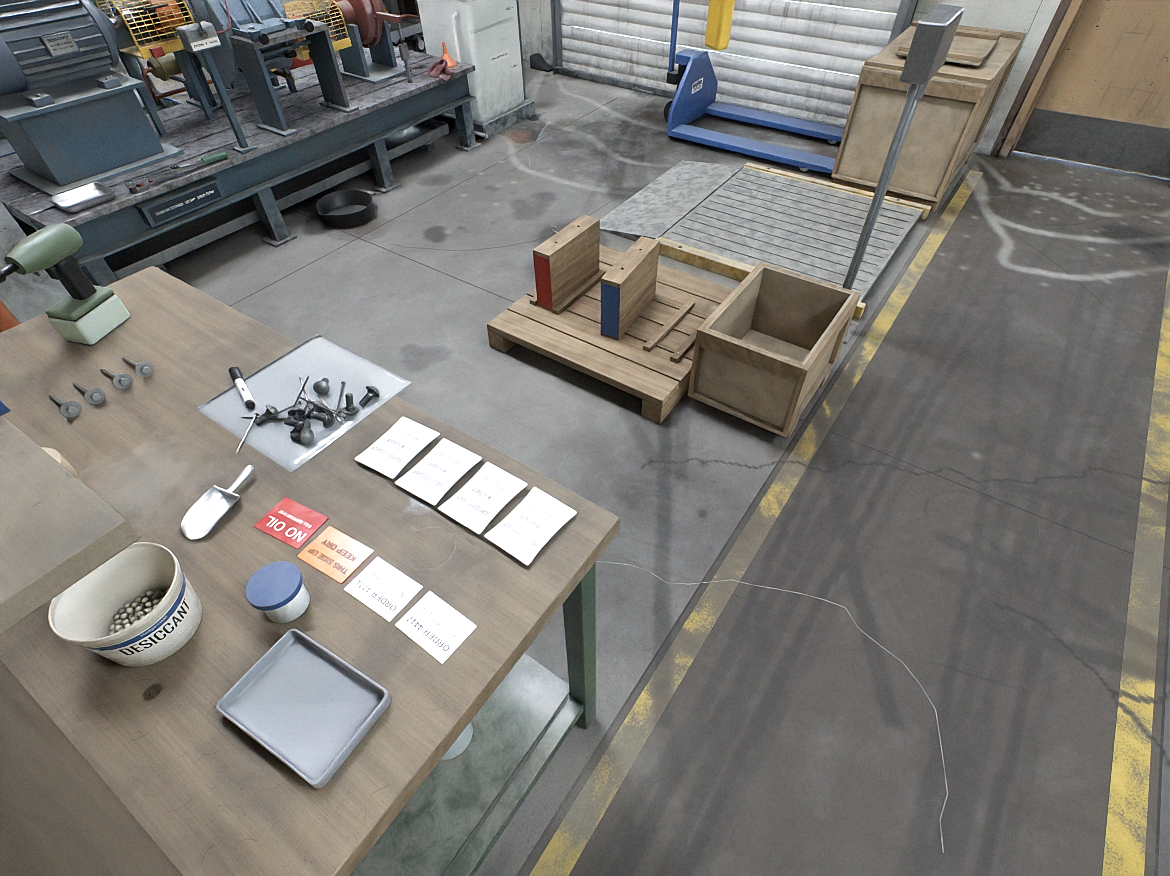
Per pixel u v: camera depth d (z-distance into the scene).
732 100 4.773
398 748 0.802
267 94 3.138
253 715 0.829
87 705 0.846
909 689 1.743
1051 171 3.995
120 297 1.516
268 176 3.307
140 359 1.353
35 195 2.791
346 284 3.189
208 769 0.789
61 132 2.723
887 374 2.666
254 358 1.353
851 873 1.455
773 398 2.274
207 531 1.035
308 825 0.745
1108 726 1.677
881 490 2.230
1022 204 3.700
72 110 2.724
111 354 1.365
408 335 2.889
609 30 5.012
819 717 1.693
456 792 1.413
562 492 1.088
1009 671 1.778
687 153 4.277
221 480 1.115
